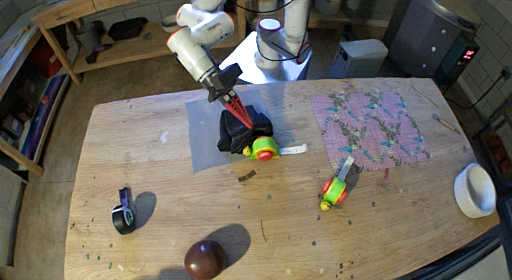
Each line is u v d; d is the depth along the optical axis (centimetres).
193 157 67.3
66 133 175.7
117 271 50.0
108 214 58.2
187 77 203.4
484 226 49.3
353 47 169.0
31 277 109.4
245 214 58.5
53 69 195.4
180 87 197.1
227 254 53.2
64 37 215.0
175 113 76.1
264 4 193.7
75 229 55.2
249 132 63.9
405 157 64.9
